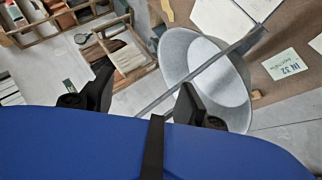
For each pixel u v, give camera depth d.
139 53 2.807
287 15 0.411
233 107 0.391
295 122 1.537
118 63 2.679
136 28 3.288
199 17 0.629
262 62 0.533
